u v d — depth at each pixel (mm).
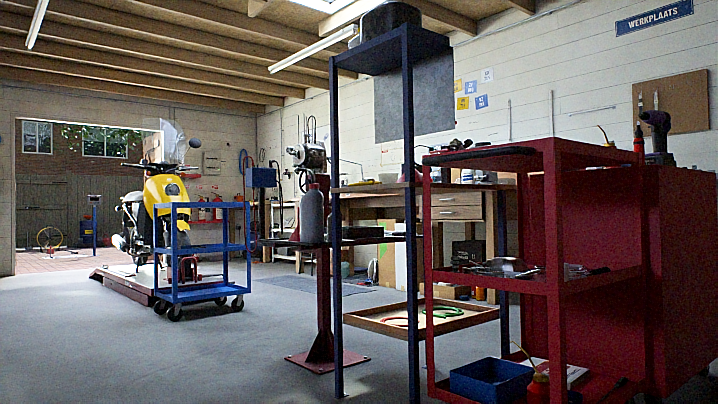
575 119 3795
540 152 1158
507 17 4274
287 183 7261
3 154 5786
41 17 3772
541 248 1766
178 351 2409
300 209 1866
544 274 1495
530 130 4101
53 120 6130
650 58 3375
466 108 4628
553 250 1123
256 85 6357
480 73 4500
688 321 1617
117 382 1973
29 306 3737
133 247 4556
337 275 1763
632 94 3447
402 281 4117
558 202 1126
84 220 11344
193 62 5185
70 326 3015
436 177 4744
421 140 5096
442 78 1658
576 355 1665
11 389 1916
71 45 4954
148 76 6034
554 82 3931
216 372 2074
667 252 1498
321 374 2017
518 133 4191
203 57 5261
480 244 3940
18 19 4170
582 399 1328
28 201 10893
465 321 1664
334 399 1747
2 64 5515
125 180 12282
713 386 1801
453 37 4754
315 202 1809
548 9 3970
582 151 1223
